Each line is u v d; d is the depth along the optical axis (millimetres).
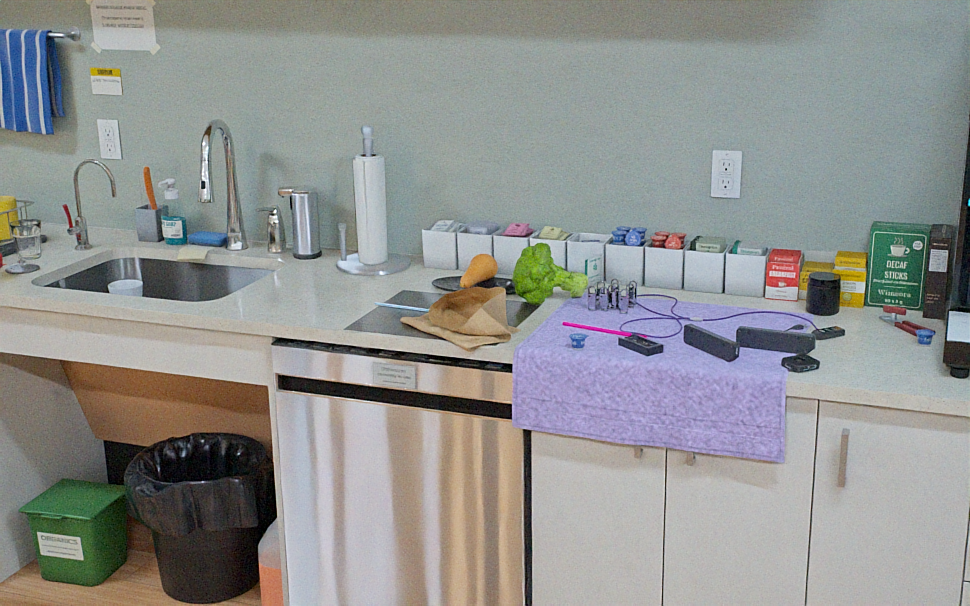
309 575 2952
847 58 2790
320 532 2903
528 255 2846
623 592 2683
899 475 2393
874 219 2871
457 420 2684
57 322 3027
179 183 3517
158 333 2929
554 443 2637
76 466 3657
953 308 2512
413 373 2686
